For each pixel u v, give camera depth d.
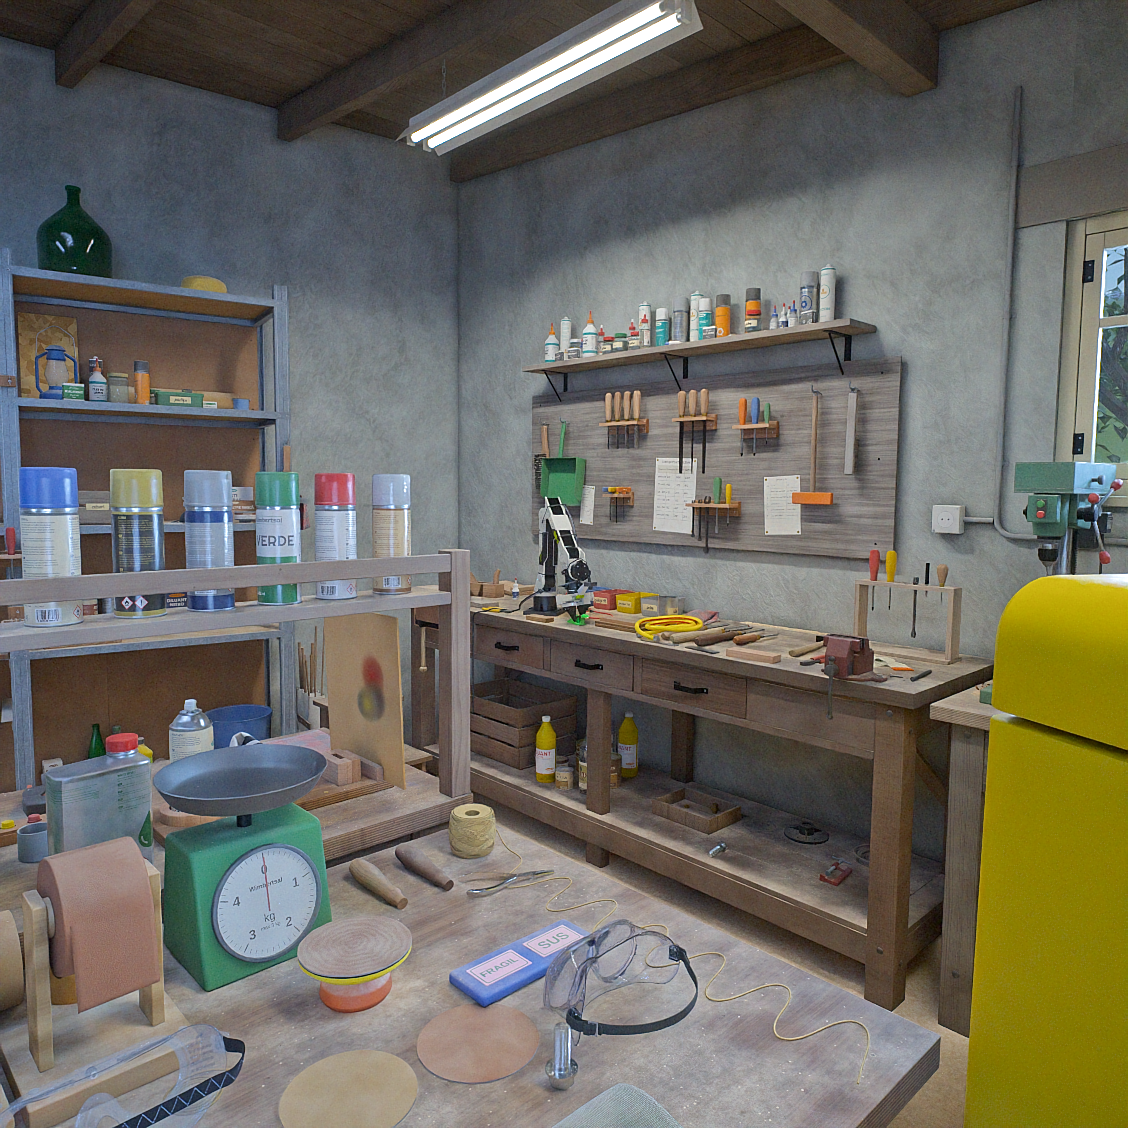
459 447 4.462
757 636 2.792
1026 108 2.411
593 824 3.033
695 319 3.210
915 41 2.465
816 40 2.803
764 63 2.949
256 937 0.980
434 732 3.868
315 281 3.992
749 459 3.115
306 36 3.123
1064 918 0.746
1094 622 0.729
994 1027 0.817
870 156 2.752
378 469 4.234
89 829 1.099
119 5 2.739
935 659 2.471
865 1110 0.771
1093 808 0.720
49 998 0.776
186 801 0.937
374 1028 0.881
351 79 3.334
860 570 2.851
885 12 2.332
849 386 2.747
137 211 3.559
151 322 3.592
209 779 1.071
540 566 3.329
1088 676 0.724
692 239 3.289
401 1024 0.888
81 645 3.196
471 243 4.299
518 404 4.096
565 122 3.677
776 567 3.089
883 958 2.242
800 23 2.836
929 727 2.290
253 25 3.060
